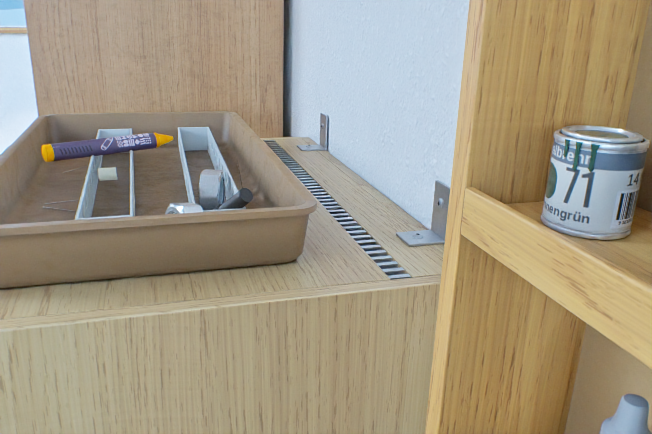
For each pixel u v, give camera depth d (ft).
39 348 0.959
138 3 2.415
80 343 0.976
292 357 1.106
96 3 2.371
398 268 1.214
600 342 0.876
